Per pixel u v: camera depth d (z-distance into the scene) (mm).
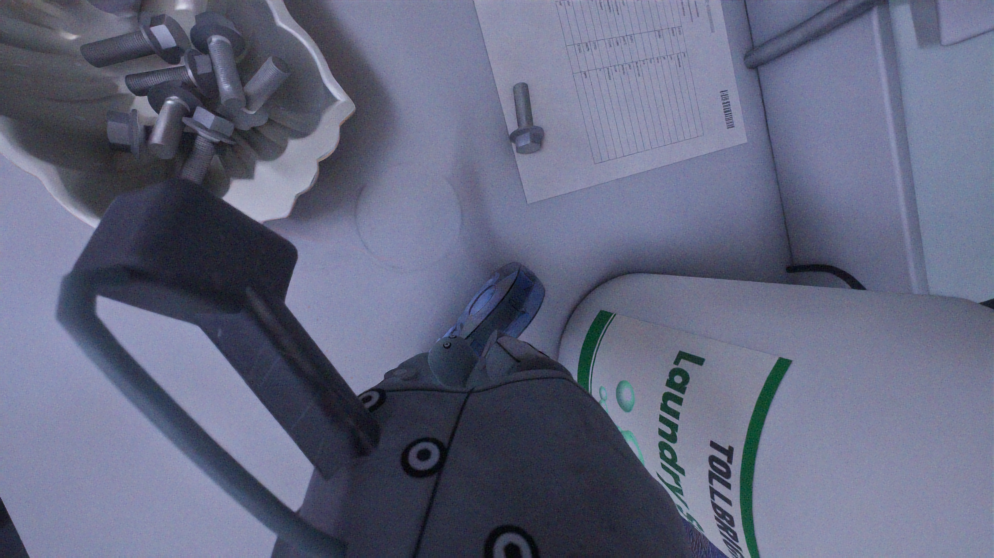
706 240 349
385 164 269
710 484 162
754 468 143
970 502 102
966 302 144
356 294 268
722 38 343
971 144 259
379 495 60
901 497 111
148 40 203
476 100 285
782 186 365
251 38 220
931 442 111
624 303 261
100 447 231
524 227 300
